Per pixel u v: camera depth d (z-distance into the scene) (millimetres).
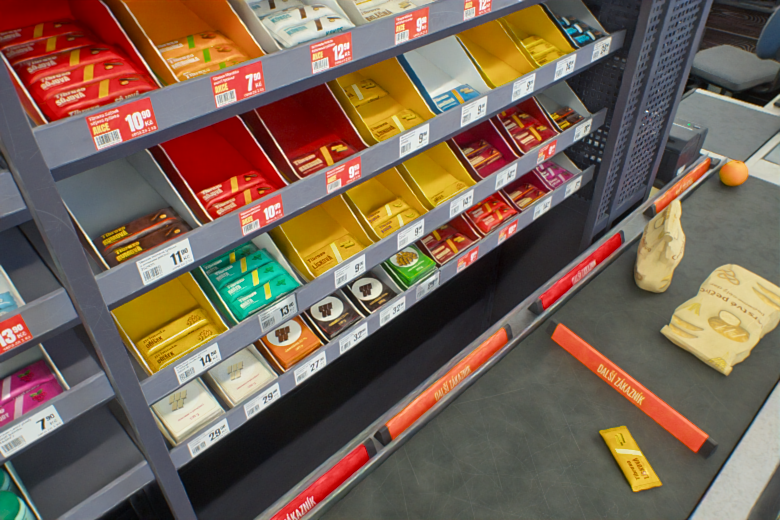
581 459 1106
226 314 951
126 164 880
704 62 3168
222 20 786
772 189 1809
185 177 883
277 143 966
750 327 1261
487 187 1251
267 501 1720
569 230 1778
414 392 1208
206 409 981
